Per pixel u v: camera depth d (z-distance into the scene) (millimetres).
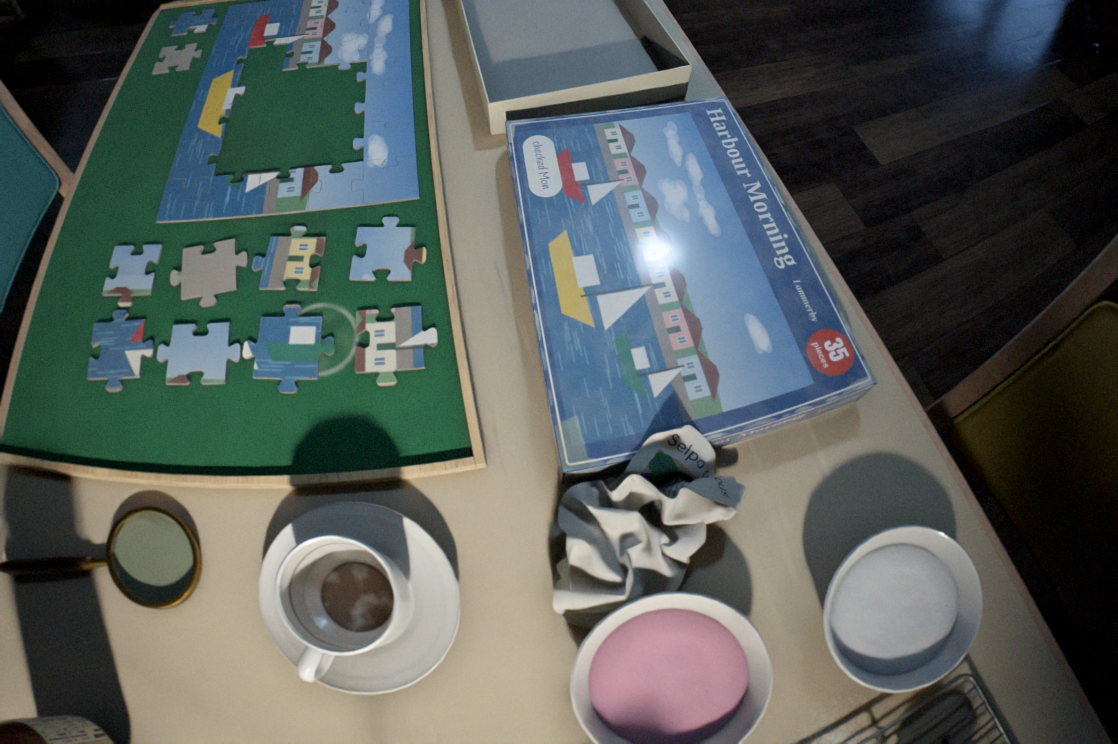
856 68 1974
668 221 519
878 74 1949
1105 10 2105
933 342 1099
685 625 243
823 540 304
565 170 566
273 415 359
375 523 299
